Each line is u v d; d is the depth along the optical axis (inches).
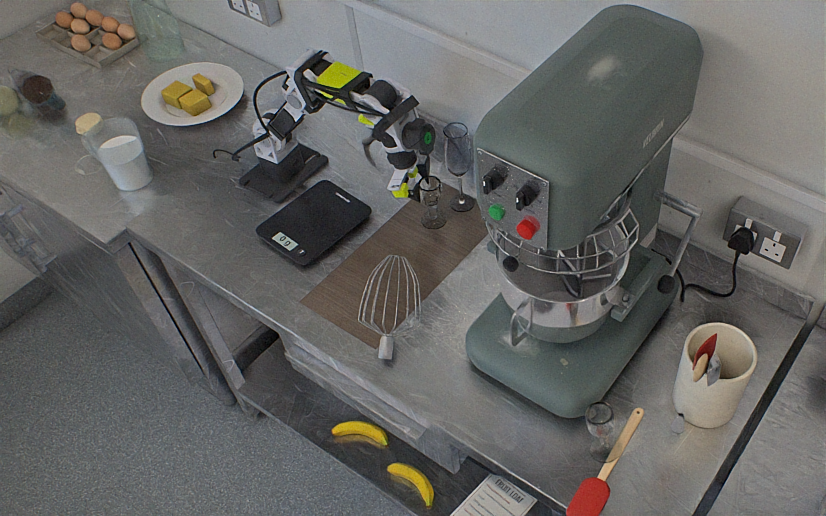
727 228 62.22
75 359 105.15
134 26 92.19
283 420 90.99
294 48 83.65
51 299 111.19
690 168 62.92
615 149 44.09
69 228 75.42
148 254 76.46
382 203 73.54
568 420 59.85
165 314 82.07
